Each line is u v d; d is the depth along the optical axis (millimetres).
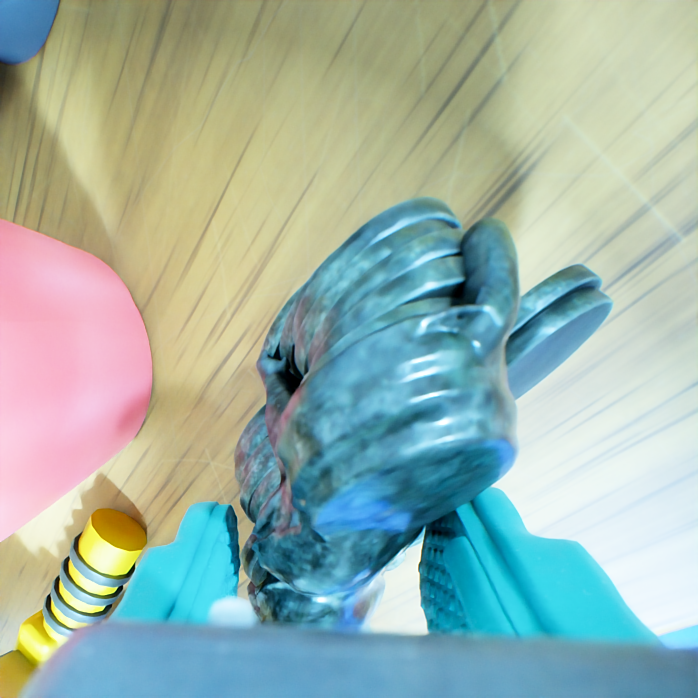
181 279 150
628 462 109
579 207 95
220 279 143
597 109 88
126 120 137
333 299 62
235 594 113
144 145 137
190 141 130
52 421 127
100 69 134
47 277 125
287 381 89
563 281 69
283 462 67
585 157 91
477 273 51
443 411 52
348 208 116
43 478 135
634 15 81
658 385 100
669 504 108
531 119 93
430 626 93
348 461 58
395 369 51
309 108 112
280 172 121
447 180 104
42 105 149
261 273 136
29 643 252
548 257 101
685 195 87
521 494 124
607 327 100
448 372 51
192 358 162
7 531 140
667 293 93
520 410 116
